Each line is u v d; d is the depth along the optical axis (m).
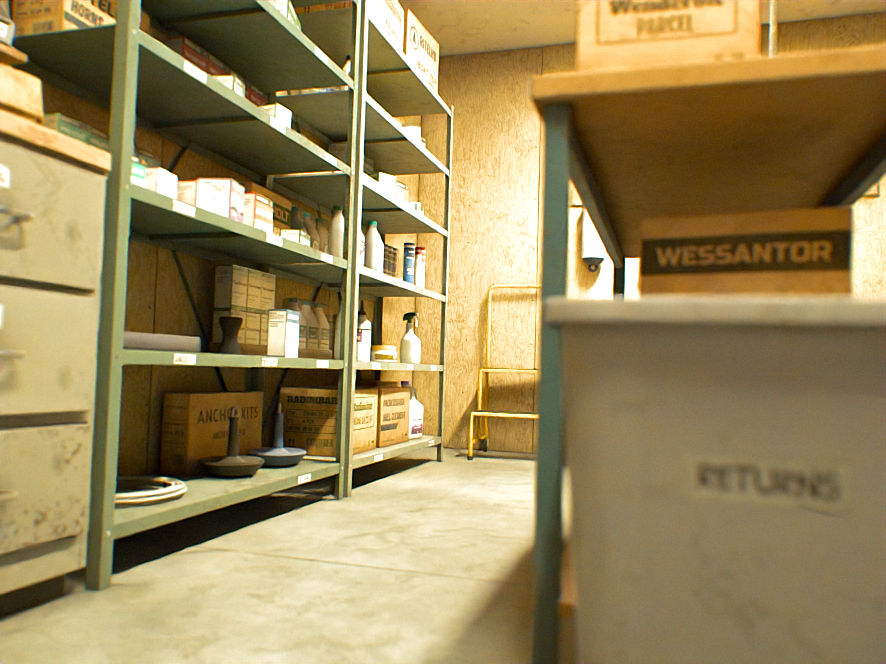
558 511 1.039
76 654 1.200
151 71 1.854
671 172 1.418
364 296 3.829
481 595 1.581
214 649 1.238
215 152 2.552
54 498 1.394
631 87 1.020
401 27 3.300
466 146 4.586
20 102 1.342
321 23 2.958
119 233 1.570
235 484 2.130
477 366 4.488
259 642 1.276
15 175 1.300
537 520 1.046
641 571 0.704
